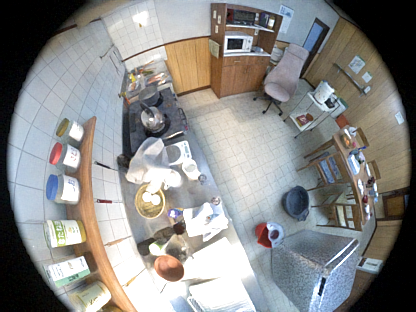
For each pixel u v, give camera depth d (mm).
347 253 377
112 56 723
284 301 859
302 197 1414
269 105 1826
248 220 1382
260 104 2005
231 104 1985
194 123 1846
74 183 202
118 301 123
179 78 1701
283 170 1589
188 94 2083
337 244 559
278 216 1380
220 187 1526
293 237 1168
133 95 1004
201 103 1993
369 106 949
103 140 553
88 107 430
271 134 1786
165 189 696
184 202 672
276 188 1507
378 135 921
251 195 1486
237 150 1691
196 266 543
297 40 1248
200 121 1858
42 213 103
